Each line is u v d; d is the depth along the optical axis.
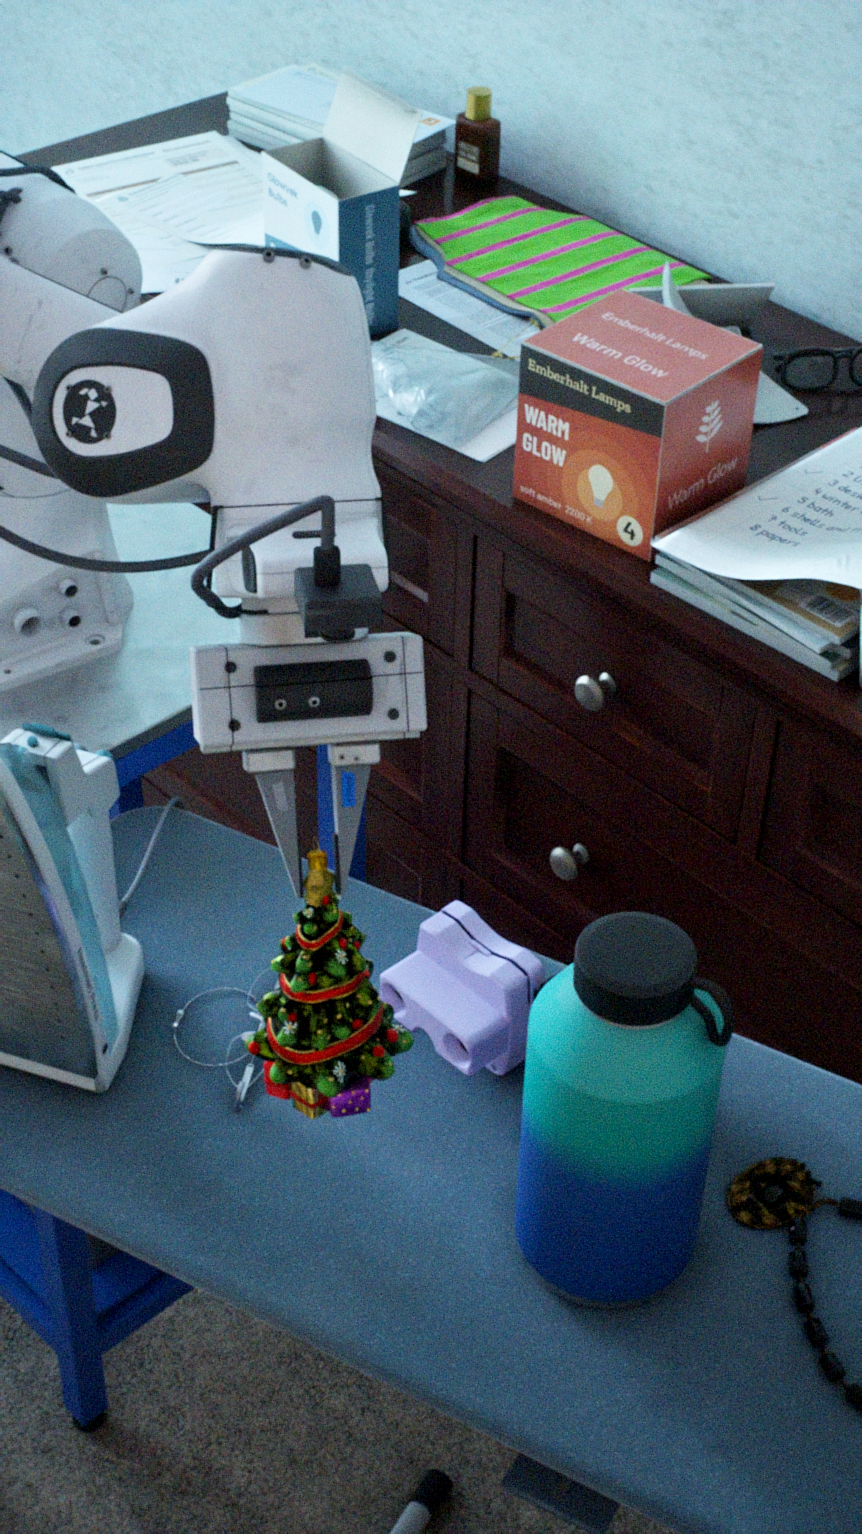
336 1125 1.419
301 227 2.022
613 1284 1.286
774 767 1.758
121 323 1.075
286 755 1.093
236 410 1.048
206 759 2.549
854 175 2.023
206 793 2.583
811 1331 1.286
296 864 1.105
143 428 1.053
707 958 1.954
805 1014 1.879
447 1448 2.097
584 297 2.118
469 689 2.050
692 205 2.198
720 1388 1.265
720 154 2.139
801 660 1.653
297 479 1.047
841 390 1.997
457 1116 1.427
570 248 2.204
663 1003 1.169
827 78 2.000
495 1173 1.390
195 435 1.051
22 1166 1.385
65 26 2.946
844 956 1.793
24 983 1.366
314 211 1.991
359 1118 1.424
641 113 2.197
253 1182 1.379
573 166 2.306
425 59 2.413
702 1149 1.243
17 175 1.526
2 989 1.378
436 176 2.359
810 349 1.978
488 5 2.300
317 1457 2.086
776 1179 1.387
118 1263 2.081
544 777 2.030
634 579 1.740
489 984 1.408
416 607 2.058
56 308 1.198
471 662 2.030
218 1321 2.208
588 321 1.771
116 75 2.901
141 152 2.382
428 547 2.014
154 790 2.671
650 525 1.739
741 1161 1.402
